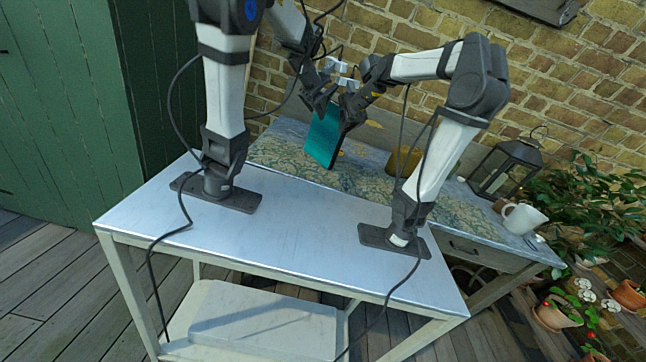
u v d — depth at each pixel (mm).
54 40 650
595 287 1205
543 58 948
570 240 1467
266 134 937
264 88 1152
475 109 370
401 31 953
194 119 1131
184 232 417
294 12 439
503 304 1738
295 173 766
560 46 919
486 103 373
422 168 453
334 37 997
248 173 621
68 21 618
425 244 593
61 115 791
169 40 816
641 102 993
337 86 648
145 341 683
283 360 849
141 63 733
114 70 679
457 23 917
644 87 962
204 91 1139
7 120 831
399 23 938
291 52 564
